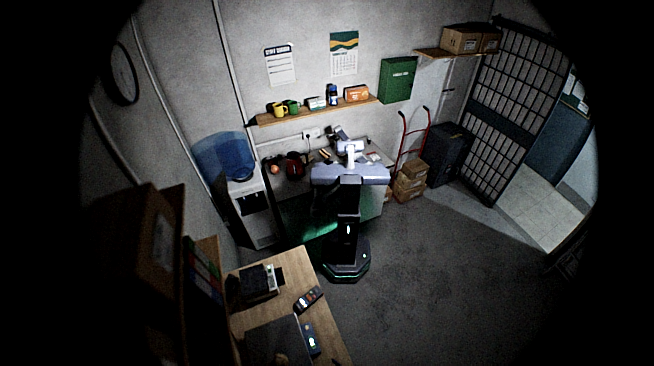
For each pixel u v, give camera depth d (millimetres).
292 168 1999
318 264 2405
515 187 3202
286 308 1301
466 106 2841
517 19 1930
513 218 2795
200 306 753
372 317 2020
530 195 3079
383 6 1736
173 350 420
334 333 1204
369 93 2189
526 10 1796
